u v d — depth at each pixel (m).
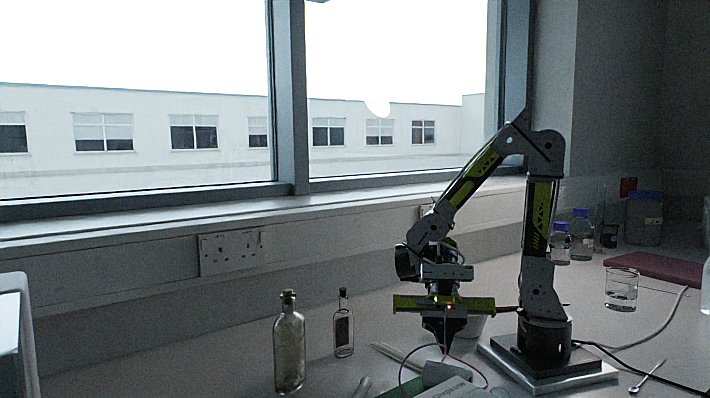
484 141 2.176
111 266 0.823
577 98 1.825
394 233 1.228
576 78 1.805
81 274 0.796
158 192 1.127
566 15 1.799
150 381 0.804
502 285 1.301
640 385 0.772
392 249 1.309
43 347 0.823
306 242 1.064
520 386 0.774
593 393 0.750
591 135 1.922
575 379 0.765
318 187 1.377
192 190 1.163
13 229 0.850
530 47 1.909
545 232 0.787
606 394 0.747
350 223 1.136
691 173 2.168
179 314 0.963
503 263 1.528
